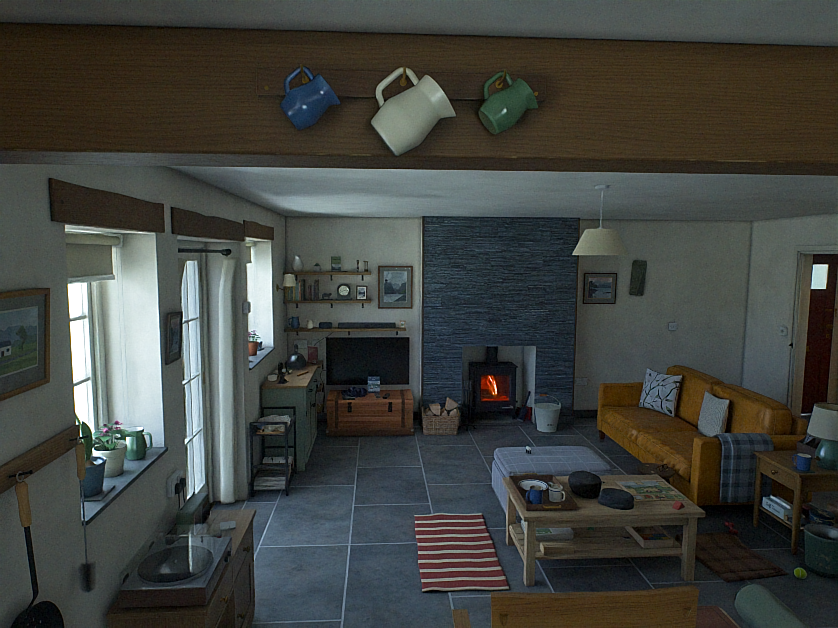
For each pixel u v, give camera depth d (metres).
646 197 4.276
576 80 1.164
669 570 3.620
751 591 2.283
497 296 6.571
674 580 3.508
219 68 1.119
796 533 3.797
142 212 2.538
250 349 5.260
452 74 1.134
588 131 1.176
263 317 5.776
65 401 1.938
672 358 7.031
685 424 5.357
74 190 1.967
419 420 6.734
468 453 5.751
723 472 4.207
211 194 3.654
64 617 1.927
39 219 1.790
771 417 4.368
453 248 6.480
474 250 6.494
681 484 4.477
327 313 6.714
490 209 5.458
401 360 6.747
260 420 4.861
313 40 1.124
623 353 6.986
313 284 6.669
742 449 4.185
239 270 4.438
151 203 2.640
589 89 1.167
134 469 2.530
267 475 4.782
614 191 3.894
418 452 5.774
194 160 1.218
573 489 3.656
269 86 1.115
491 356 6.994
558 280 6.584
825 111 1.202
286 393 5.174
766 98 1.191
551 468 4.184
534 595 1.490
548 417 6.408
